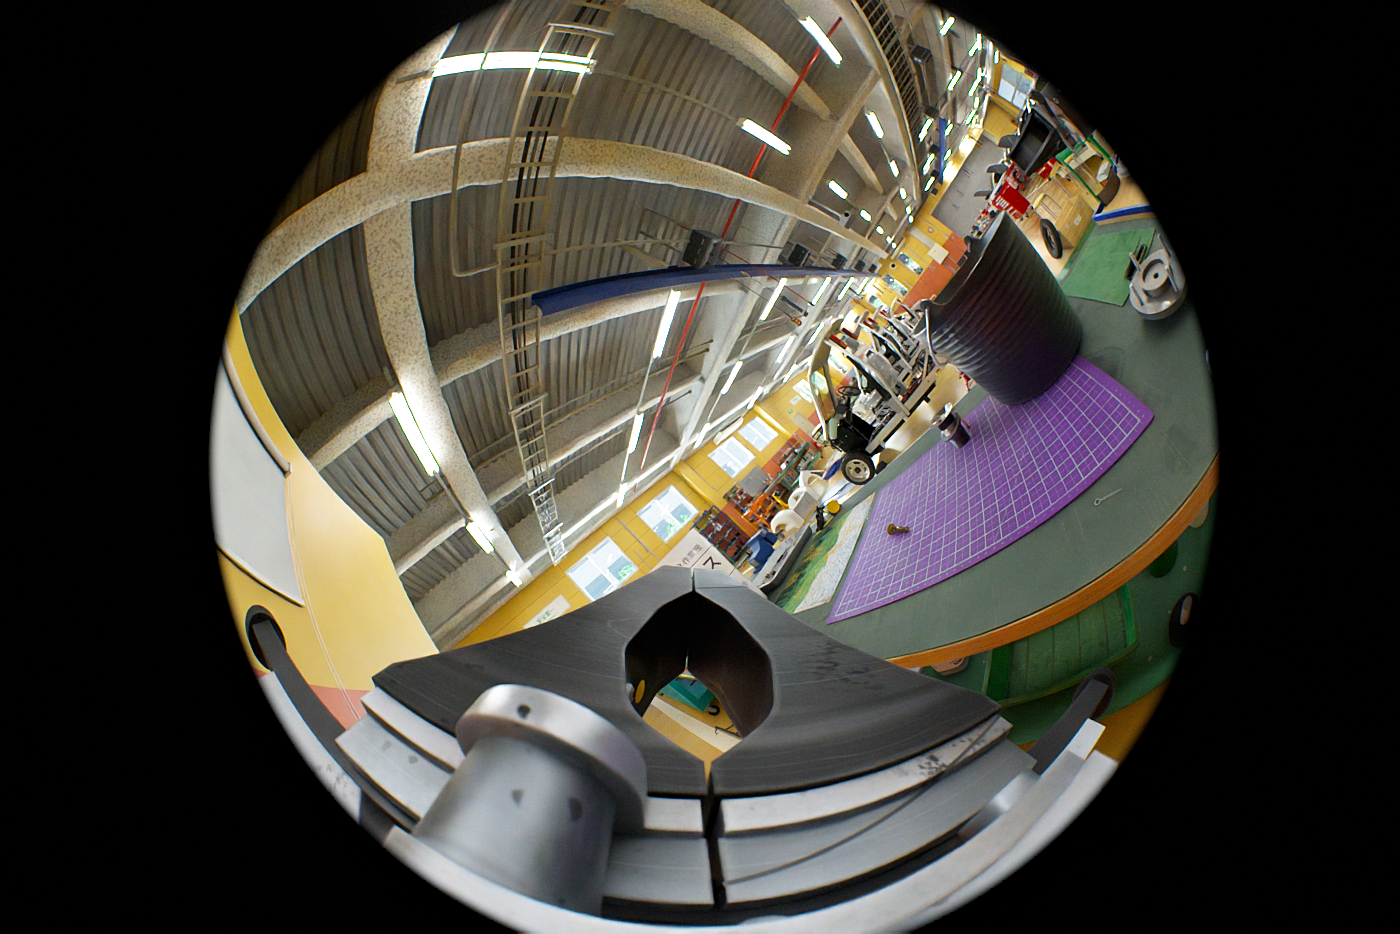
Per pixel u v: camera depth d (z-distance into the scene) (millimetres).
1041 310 233
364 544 1033
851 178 6419
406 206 792
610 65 1159
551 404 5216
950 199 10003
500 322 2180
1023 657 419
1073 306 252
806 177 4032
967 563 288
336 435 1399
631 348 6089
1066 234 964
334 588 513
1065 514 171
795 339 12719
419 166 630
